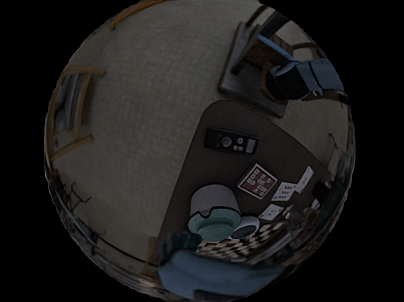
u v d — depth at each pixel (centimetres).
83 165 105.0
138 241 156.8
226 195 20.1
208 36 67.3
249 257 40.7
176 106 87.1
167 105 86.8
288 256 65.8
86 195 125.0
